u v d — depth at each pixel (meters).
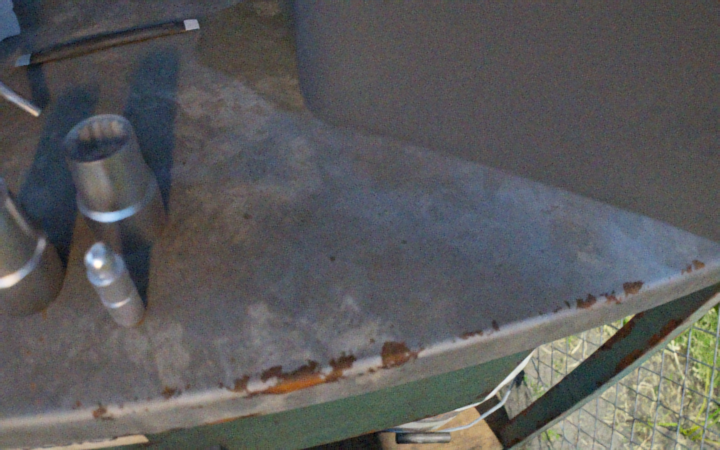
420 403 0.260
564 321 0.175
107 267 0.129
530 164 0.116
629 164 0.099
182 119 0.219
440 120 0.107
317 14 0.077
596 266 0.187
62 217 0.179
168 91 0.231
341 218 0.190
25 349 0.144
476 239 0.190
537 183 0.213
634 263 0.190
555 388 0.594
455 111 0.101
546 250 0.190
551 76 0.078
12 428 0.130
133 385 0.142
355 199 0.197
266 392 0.149
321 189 0.199
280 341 0.157
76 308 0.156
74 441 0.149
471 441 0.753
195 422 0.157
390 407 0.249
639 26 0.058
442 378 0.231
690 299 0.368
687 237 0.202
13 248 0.132
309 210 0.191
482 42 0.074
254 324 0.160
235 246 0.178
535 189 0.211
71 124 0.212
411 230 0.190
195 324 0.157
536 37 0.069
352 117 0.115
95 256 0.127
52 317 0.152
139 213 0.160
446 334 0.163
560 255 0.189
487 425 0.771
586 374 0.528
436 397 0.259
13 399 0.133
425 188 0.204
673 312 0.389
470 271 0.180
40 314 0.153
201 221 0.184
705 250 0.199
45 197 0.184
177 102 0.226
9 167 0.193
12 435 0.134
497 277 0.179
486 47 0.075
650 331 0.421
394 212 0.195
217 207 0.189
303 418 0.225
